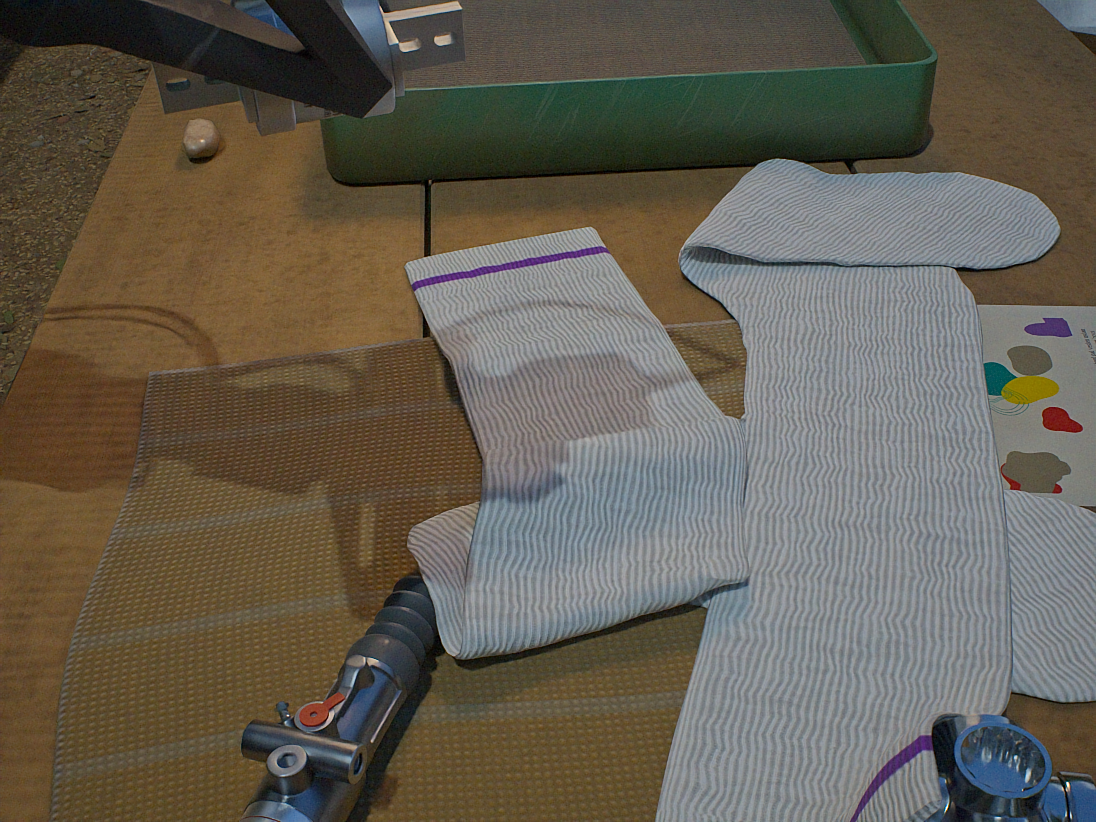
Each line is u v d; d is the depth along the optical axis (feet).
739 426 1.496
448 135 2.093
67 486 1.561
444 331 1.768
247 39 0.829
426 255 2.058
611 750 1.214
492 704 1.264
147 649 1.337
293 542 1.460
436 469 1.553
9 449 1.623
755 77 2.052
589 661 1.303
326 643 1.336
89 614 1.380
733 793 1.160
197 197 2.146
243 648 1.335
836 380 1.647
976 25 2.597
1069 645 1.284
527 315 1.796
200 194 2.154
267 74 0.849
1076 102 2.296
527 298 1.833
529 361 1.677
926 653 1.269
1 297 6.520
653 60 2.446
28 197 7.379
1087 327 1.737
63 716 1.270
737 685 1.259
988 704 1.193
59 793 1.198
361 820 1.164
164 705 1.277
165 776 1.209
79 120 8.193
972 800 1.011
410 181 2.162
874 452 1.521
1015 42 2.521
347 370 1.720
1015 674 1.258
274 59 0.845
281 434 1.619
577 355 1.692
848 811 1.112
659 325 1.757
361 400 1.669
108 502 1.534
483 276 1.885
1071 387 1.633
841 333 1.732
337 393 1.682
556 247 1.943
